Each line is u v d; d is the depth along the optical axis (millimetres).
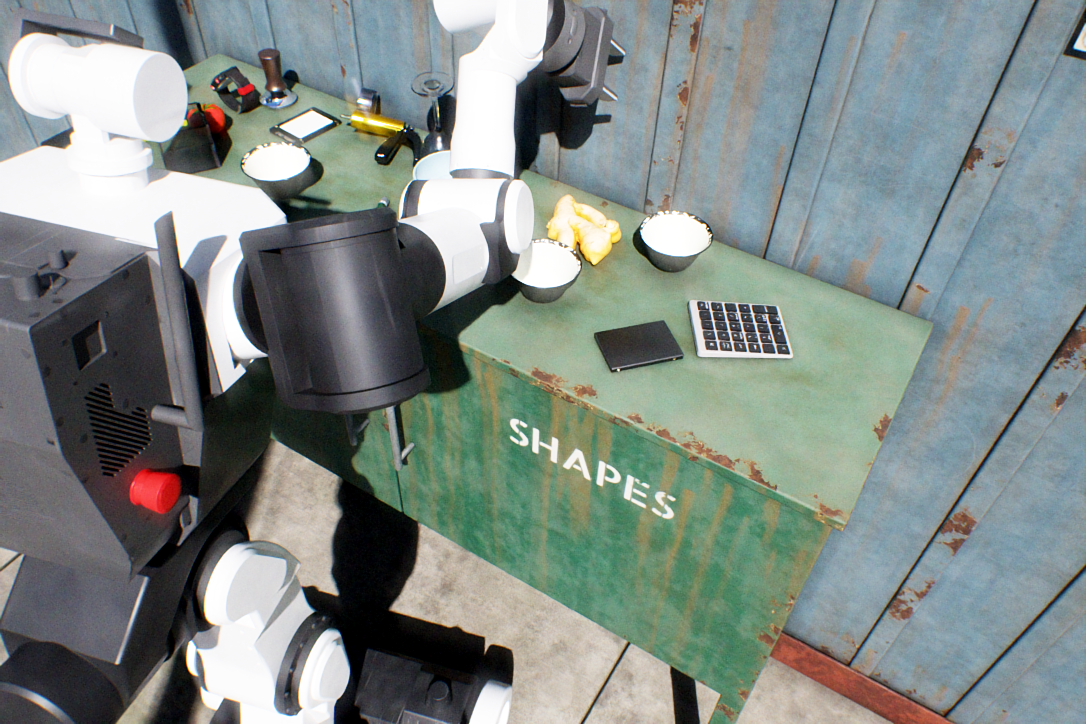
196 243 645
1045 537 1307
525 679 1844
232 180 1338
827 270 1219
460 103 935
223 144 1407
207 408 686
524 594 1984
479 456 1283
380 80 1457
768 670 1878
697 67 1132
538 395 1106
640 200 1320
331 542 2061
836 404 1057
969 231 1067
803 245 1214
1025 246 1048
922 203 1084
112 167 670
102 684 763
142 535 685
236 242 676
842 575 1617
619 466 1108
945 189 1057
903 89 1010
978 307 1131
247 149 1400
